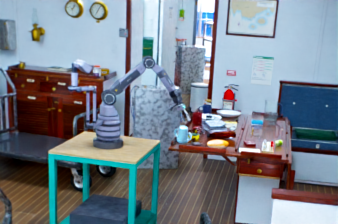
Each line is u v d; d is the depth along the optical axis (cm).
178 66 999.6
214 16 581.4
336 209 250.3
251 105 604.4
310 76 587.3
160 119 565.7
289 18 573.0
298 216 253.7
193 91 849.8
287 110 591.1
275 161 383.0
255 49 586.4
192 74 1001.4
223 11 579.4
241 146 405.8
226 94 592.1
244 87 599.6
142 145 398.7
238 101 605.0
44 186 509.9
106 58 610.1
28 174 538.0
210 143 394.1
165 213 467.4
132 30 638.4
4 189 496.6
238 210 439.0
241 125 470.4
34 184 513.2
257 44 584.6
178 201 495.8
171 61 838.1
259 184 430.3
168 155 579.4
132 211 371.1
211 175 572.2
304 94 586.1
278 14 573.2
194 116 460.1
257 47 585.5
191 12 1061.3
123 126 630.7
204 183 546.9
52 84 579.9
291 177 383.9
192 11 1060.5
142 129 565.5
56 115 589.4
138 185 528.7
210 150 385.7
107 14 595.5
